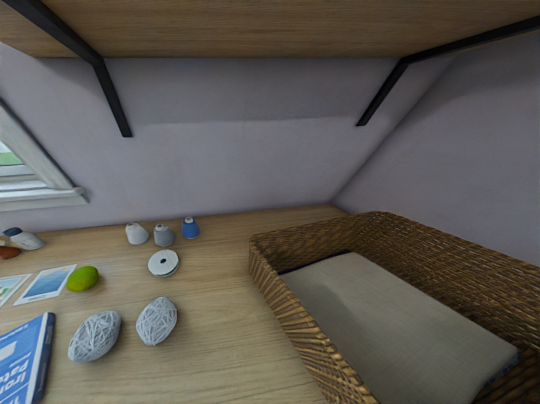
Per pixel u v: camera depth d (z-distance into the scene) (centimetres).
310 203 57.6
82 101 26.2
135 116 28.9
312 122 34.4
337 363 12.5
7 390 17.8
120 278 32.6
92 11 13.7
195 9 14.0
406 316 22.8
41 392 18.3
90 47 19.3
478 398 16.8
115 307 27.3
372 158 43.7
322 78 28.4
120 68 23.9
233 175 42.7
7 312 27.3
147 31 16.9
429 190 34.3
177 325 24.5
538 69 22.5
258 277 26.1
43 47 19.2
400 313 23.2
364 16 16.0
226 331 23.5
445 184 32.0
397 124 37.7
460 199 30.5
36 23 13.3
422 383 16.9
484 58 26.2
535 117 23.1
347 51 24.0
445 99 30.5
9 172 40.8
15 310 27.5
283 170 43.8
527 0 14.7
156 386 18.8
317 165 44.1
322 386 17.0
